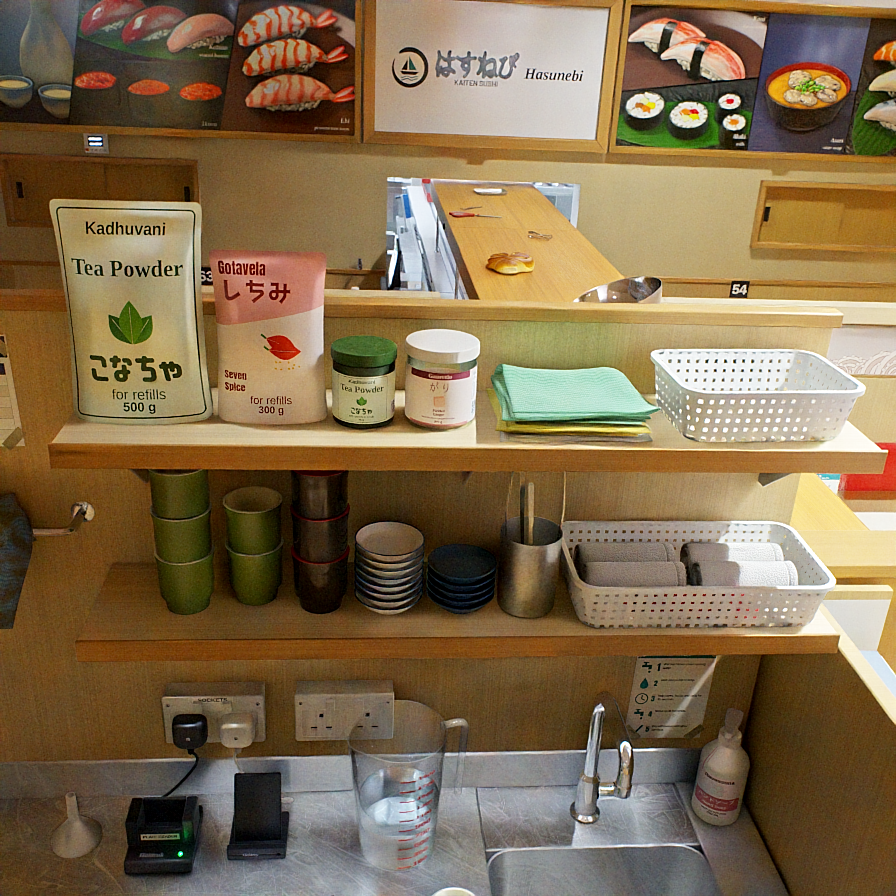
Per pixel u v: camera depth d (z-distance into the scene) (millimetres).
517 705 1496
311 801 1511
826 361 1228
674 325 1257
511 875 1460
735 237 4835
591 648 1225
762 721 1501
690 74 4481
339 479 1167
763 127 4609
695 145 4618
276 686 1444
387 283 4223
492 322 1235
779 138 4636
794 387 1272
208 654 1182
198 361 1113
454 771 1536
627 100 4507
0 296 1153
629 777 1279
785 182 4710
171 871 1370
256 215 4601
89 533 1313
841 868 1253
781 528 1375
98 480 1282
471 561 1274
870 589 1457
